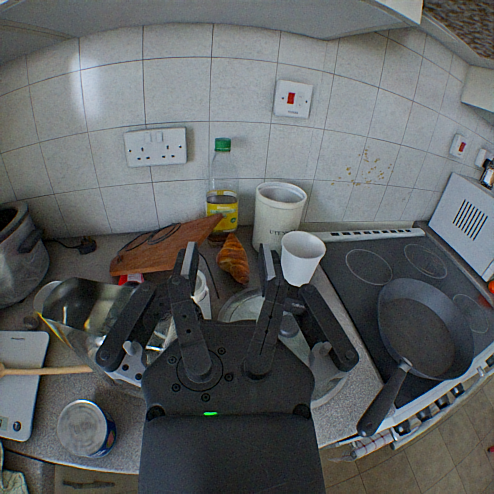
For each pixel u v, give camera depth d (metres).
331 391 0.321
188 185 0.582
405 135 0.594
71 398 0.263
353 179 0.670
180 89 0.427
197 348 0.095
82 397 0.270
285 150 0.573
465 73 0.452
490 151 0.687
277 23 0.332
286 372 0.097
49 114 0.365
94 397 0.276
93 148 0.455
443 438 0.788
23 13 0.108
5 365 0.246
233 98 0.465
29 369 0.250
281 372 0.097
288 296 0.140
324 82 0.469
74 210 0.537
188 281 0.143
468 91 0.476
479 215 0.570
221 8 0.264
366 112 0.534
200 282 0.349
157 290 0.134
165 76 0.400
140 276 0.445
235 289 0.500
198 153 0.534
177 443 0.053
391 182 0.704
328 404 0.313
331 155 0.605
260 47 0.397
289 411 0.083
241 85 0.449
